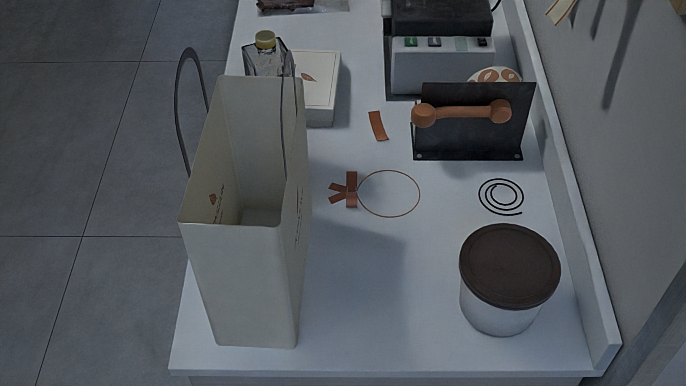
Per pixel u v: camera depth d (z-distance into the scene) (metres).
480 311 0.857
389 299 0.931
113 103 2.589
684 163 0.660
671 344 0.719
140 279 2.056
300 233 0.887
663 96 0.705
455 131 1.075
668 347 0.725
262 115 0.893
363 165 1.098
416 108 1.013
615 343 0.806
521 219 1.021
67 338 1.925
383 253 0.983
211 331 0.901
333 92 1.148
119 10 3.001
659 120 0.715
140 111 2.557
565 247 0.975
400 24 1.148
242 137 0.926
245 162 0.964
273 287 0.772
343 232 1.009
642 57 0.757
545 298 0.815
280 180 0.989
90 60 2.767
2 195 2.286
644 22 0.750
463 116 1.023
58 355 1.889
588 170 0.936
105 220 2.210
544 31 1.150
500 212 1.030
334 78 1.173
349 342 0.889
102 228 2.188
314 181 1.076
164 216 2.218
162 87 2.647
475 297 0.844
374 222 1.020
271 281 0.763
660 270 0.712
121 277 2.062
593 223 0.916
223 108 0.882
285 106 0.878
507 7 1.339
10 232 2.180
